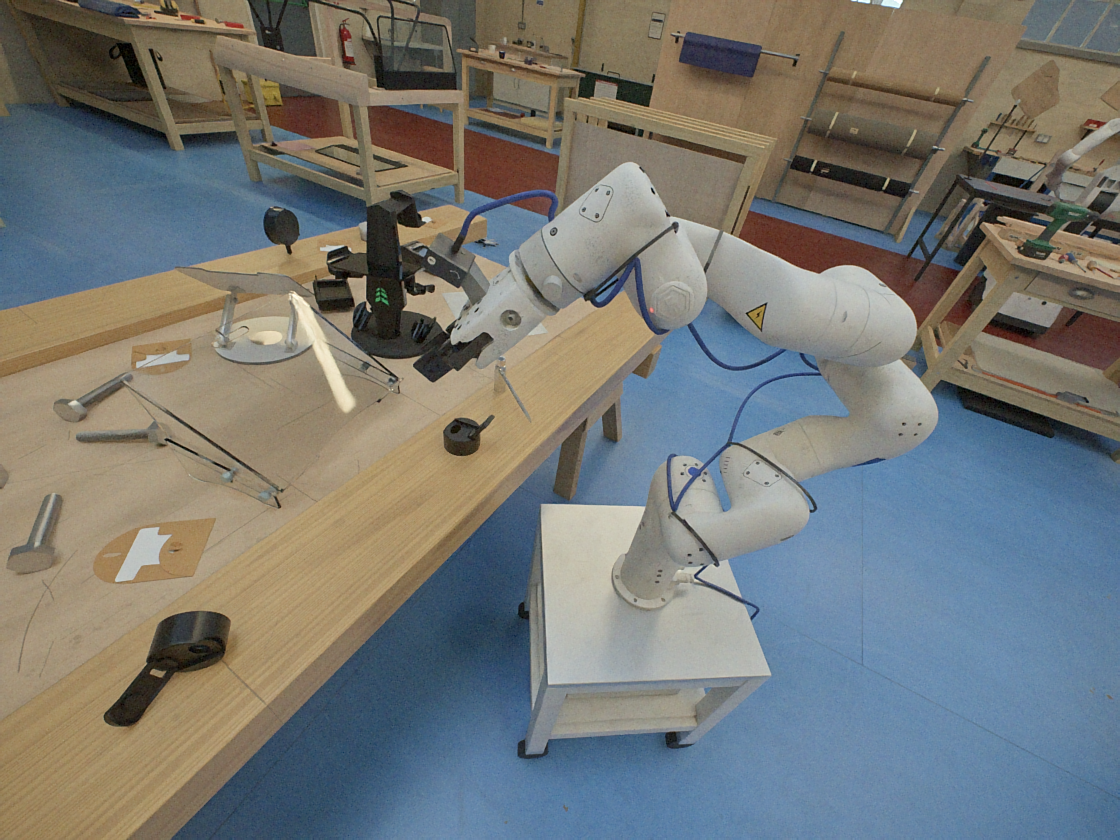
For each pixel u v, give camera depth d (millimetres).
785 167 5597
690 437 2020
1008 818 1107
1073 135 5994
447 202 3916
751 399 2326
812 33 4893
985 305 2300
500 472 819
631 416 2069
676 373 2404
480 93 9167
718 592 896
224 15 5180
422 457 817
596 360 1150
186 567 635
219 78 5335
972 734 1243
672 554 638
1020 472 2205
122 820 424
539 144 6399
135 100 4075
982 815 1103
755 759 1119
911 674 1346
